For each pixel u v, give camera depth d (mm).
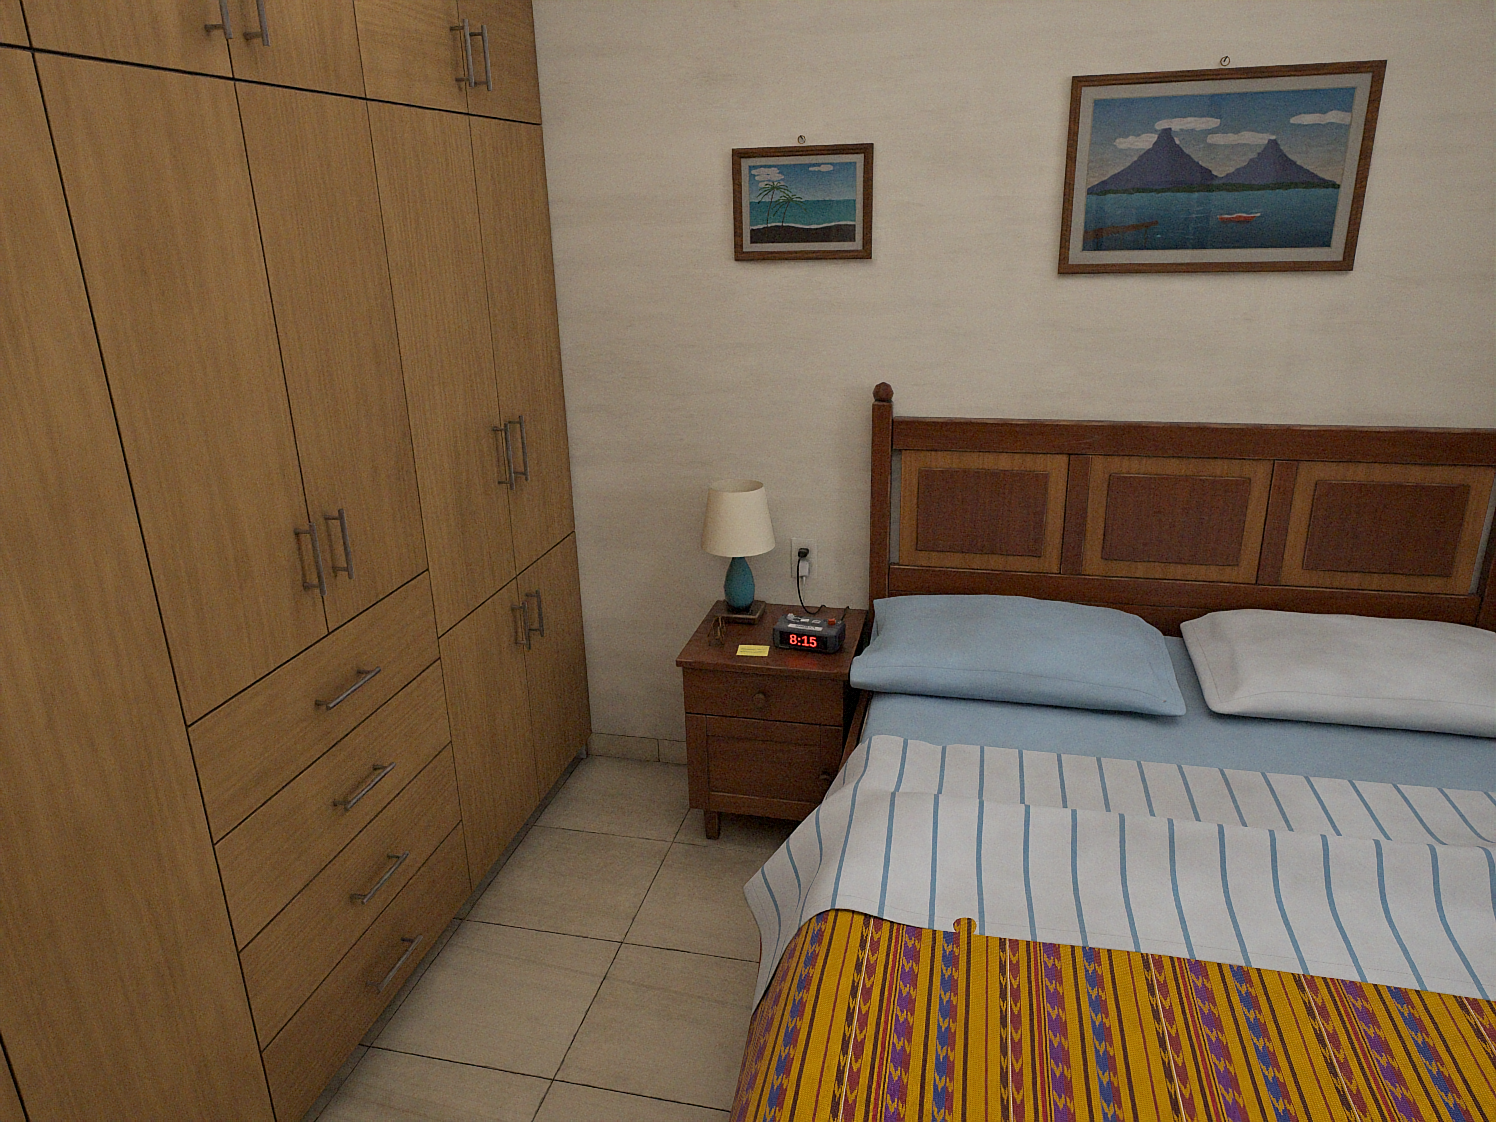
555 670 2837
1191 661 2414
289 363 1692
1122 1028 1359
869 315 2551
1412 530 2373
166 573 1459
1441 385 2309
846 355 2596
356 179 1842
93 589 1340
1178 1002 1400
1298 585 2479
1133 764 1990
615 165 2576
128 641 1400
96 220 1315
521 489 2567
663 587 2931
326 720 1840
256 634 1649
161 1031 1496
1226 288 2346
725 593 2730
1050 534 2579
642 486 2844
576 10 2477
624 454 2826
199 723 1537
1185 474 2456
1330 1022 1360
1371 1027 1350
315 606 1792
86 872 1353
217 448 1543
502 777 2549
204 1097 1589
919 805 1747
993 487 2567
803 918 1612
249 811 1655
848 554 2769
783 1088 1268
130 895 1427
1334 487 2382
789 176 2477
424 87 2042
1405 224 2225
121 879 1410
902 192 2440
